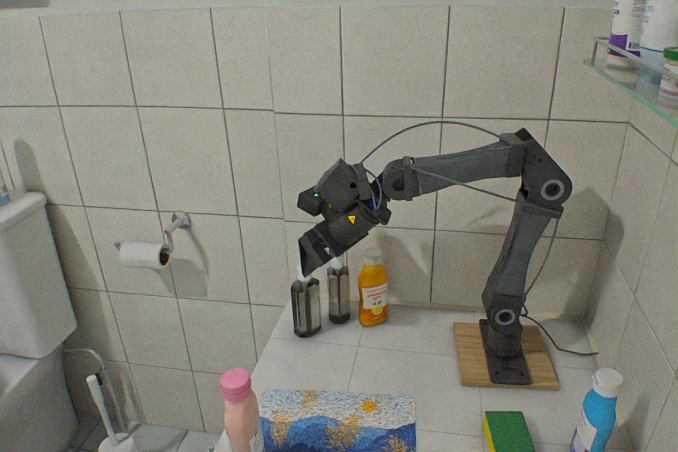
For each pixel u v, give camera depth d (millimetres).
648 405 771
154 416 1560
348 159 1072
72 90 1108
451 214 1089
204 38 1009
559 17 886
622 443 832
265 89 1035
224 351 1384
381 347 1069
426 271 1163
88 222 1267
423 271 1165
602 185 1007
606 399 723
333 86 1008
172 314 1355
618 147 968
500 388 959
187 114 1088
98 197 1225
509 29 909
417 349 1061
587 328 1109
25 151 1202
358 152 1061
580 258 1084
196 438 1534
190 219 1206
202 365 1422
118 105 1107
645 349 804
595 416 731
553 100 950
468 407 918
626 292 908
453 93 975
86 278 1350
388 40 952
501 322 952
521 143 792
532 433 861
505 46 923
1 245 1106
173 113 1093
